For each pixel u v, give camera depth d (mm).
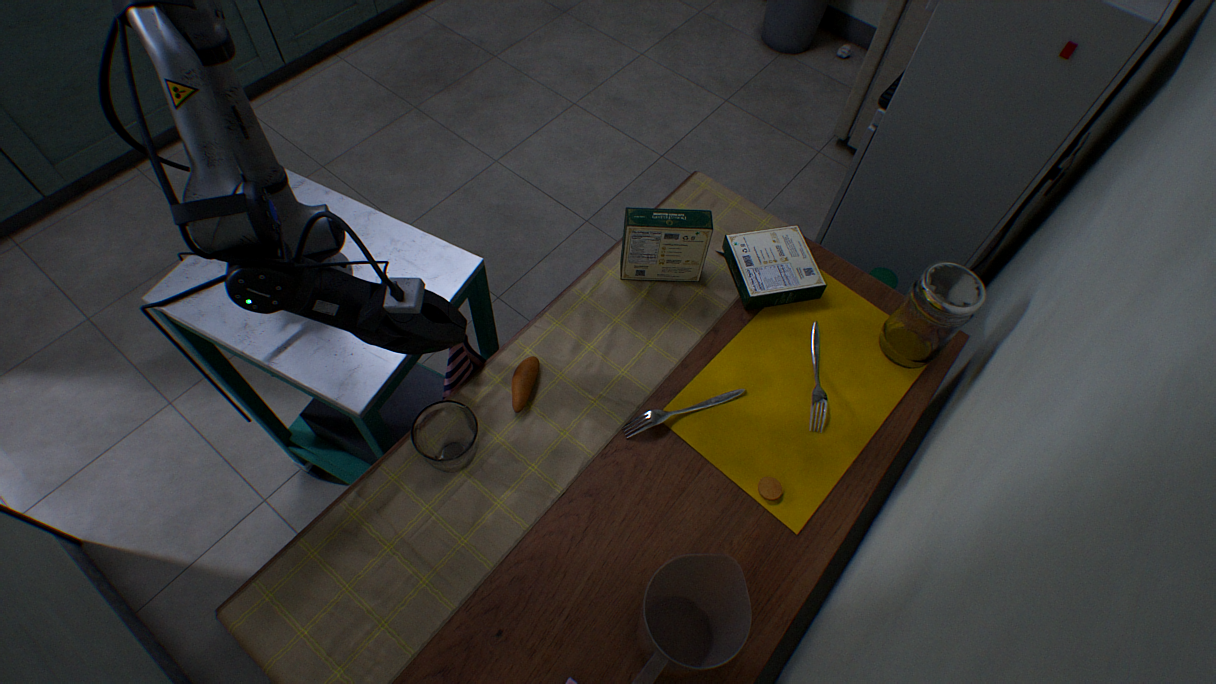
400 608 806
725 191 1201
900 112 1418
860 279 1116
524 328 1027
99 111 1948
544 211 2138
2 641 929
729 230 1155
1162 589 263
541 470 908
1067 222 1107
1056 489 425
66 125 1900
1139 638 256
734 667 794
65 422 1676
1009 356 830
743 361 1017
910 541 676
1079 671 277
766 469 927
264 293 706
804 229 2162
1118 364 469
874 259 1730
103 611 1316
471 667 778
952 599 465
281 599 804
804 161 2329
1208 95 758
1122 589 288
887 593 627
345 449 1434
